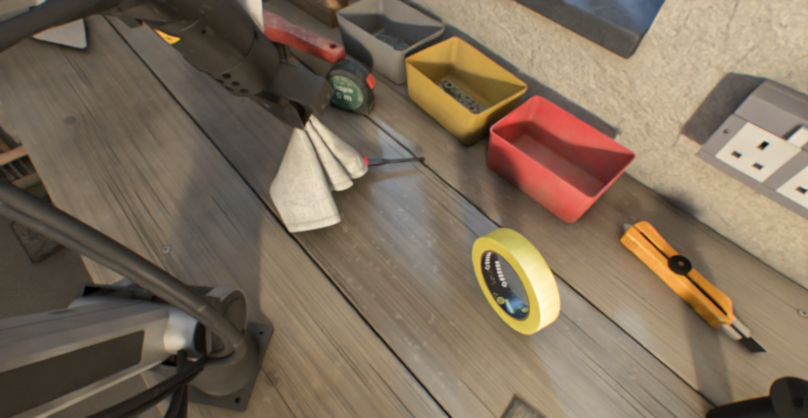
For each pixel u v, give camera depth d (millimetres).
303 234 523
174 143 607
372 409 409
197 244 511
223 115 644
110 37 755
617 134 575
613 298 482
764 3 387
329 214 477
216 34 281
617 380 429
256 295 474
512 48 631
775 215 478
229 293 318
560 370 434
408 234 526
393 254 509
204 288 325
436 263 504
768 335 461
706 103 468
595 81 556
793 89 405
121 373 230
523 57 624
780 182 418
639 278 498
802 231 467
